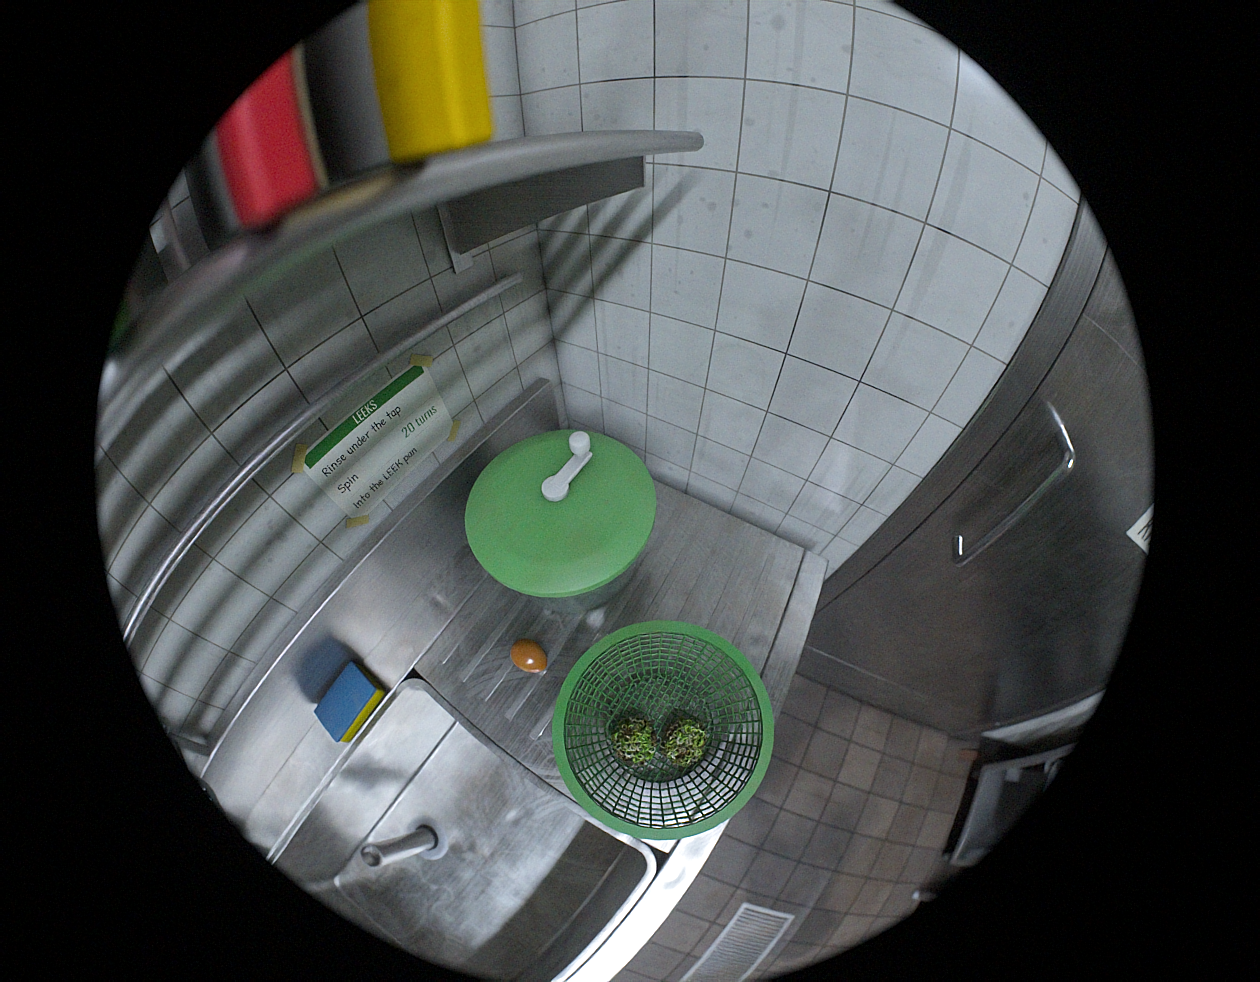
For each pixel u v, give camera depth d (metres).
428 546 0.517
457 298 0.428
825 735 0.956
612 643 0.403
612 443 0.535
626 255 0.450
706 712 0.415
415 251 0.345
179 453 0.188
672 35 0.222
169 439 0.175
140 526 0.153
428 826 0.455
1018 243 0.188
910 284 0.288
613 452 0.516
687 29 0.211
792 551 0.574
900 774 0.811
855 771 0.856
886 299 0.313
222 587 0.252
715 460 0.634
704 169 0.322
